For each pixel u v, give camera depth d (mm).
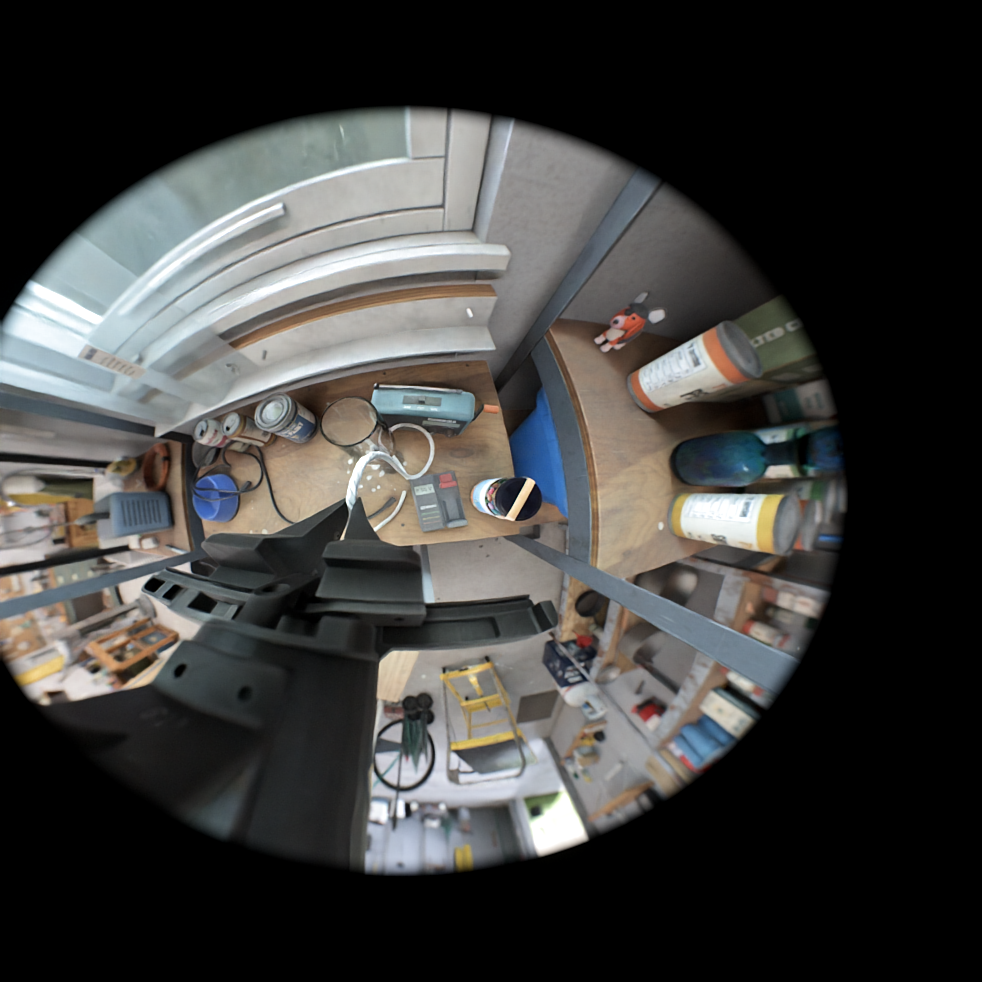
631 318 99
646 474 155
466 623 51
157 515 332
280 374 243
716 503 97
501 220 78
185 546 373
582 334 161
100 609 1465
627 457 159
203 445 405
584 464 180
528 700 1041
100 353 81
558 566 233
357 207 79
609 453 162
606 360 159
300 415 297
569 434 196
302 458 370
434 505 316
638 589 108
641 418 155
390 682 352
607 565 162
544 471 340
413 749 720
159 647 1223
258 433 324
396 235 112
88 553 291
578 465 191
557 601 1054
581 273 90
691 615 61
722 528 88
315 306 179
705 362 69
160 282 86
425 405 252
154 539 381
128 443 379
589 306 162
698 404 138
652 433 153
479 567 1121
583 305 163
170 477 380
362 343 229
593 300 150
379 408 261
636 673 551
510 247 104
